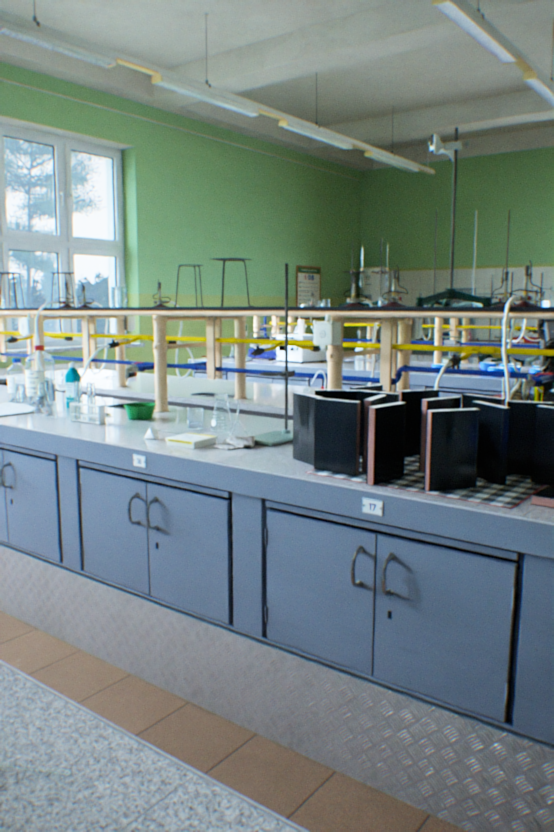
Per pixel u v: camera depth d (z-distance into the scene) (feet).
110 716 7.482
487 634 5.463
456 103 27.399
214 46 21.531
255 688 7.106
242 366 11.743
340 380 8.420
